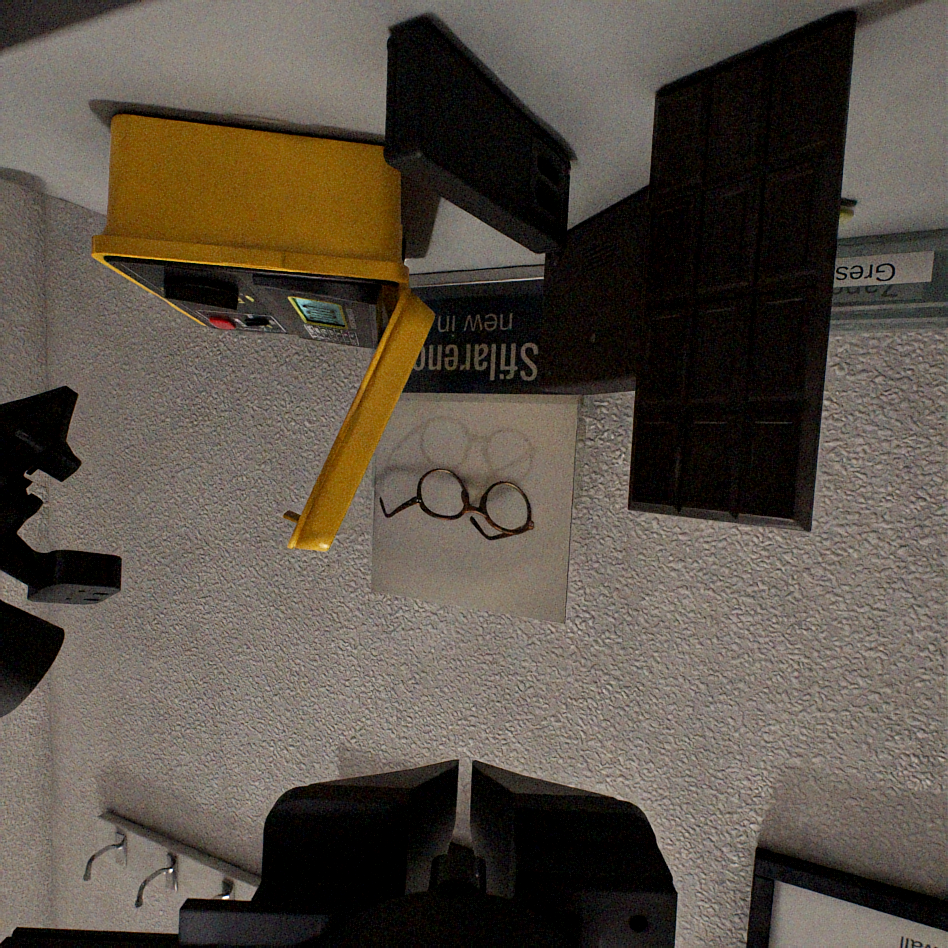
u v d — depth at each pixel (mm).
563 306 422
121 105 284
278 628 824
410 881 133
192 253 292
